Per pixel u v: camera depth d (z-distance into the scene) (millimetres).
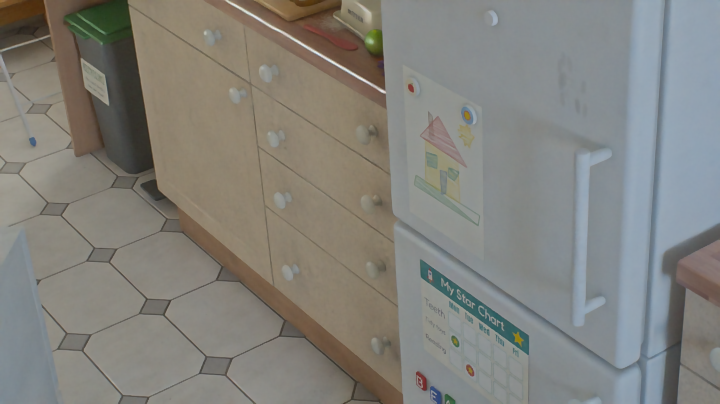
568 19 1905
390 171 2473
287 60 2839
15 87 4698
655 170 1963
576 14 1887
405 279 2566
